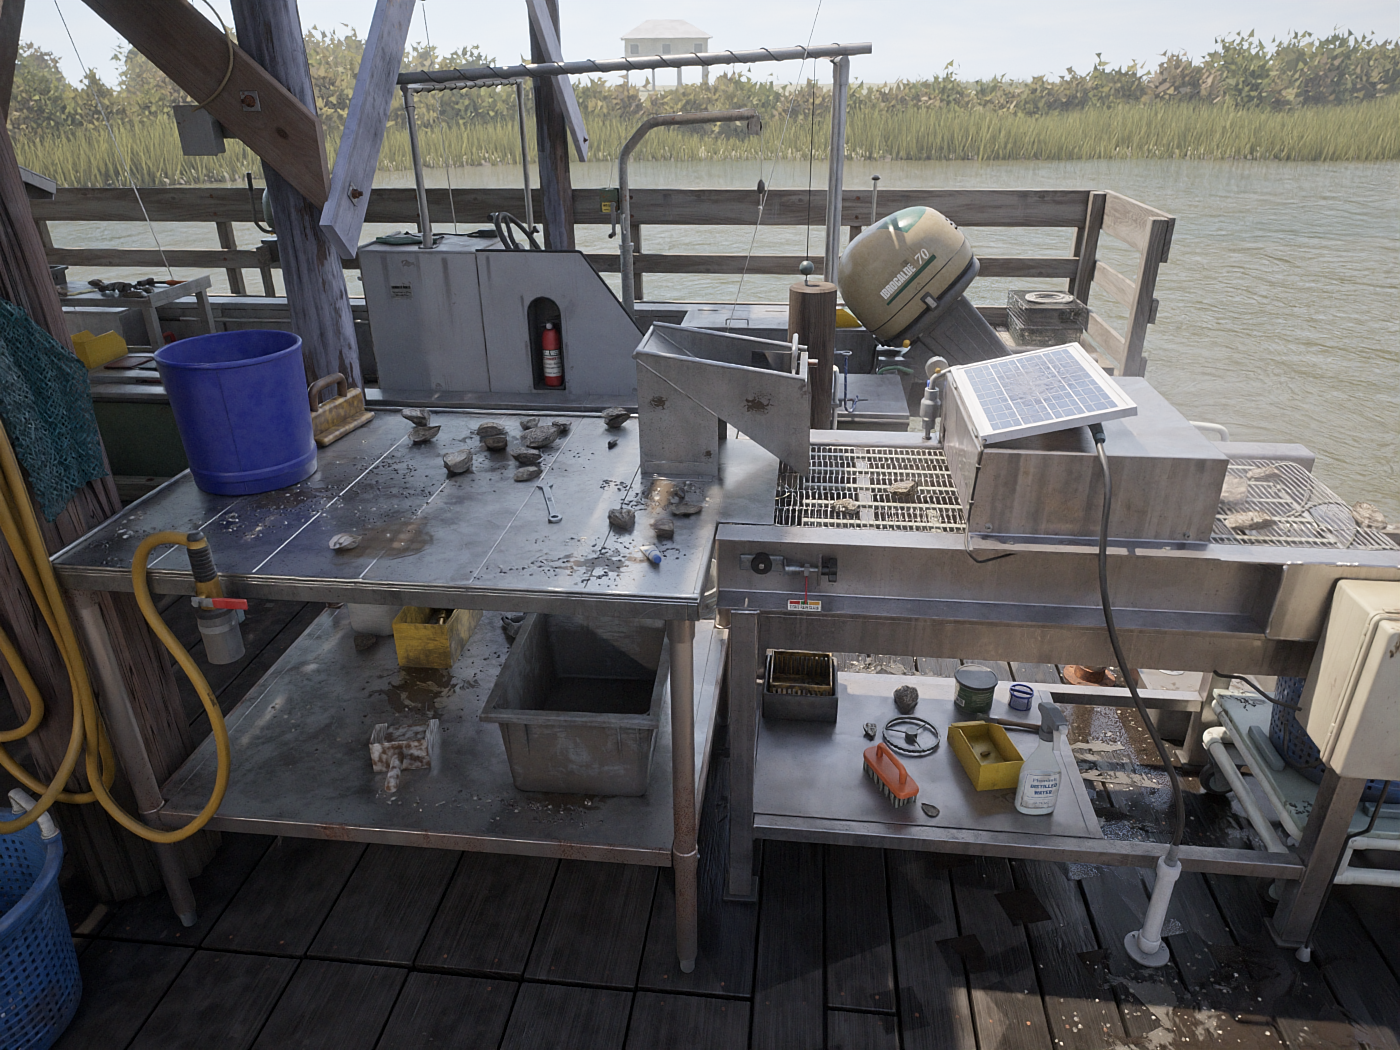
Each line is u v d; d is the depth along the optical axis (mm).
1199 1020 1879
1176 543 1735
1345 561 1672
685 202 6875
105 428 4346
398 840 1917
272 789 2022
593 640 2338
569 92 6287
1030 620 1785
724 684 2673
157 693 2075
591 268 3972
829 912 2131
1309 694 1736
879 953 2031
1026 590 1825
